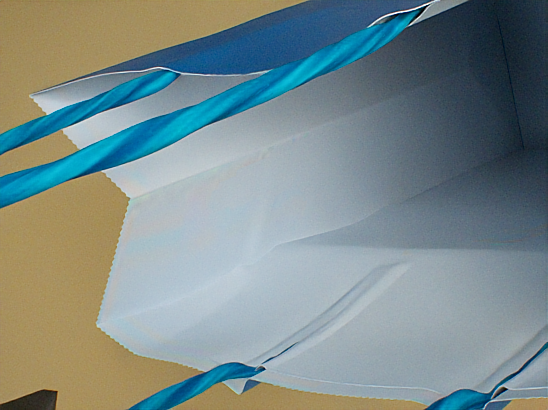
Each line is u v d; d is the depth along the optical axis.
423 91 0.353
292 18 0.250
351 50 0.164
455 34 0.379
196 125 0.143
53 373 0.492
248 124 0.288
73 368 0.495
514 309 0.227
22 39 0.559
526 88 0.409
